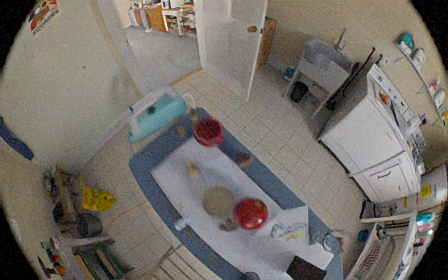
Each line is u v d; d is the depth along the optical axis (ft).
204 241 1.073
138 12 9.286
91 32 1.658
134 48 8.450
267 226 1.109
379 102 1.864
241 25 2.974
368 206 3.298
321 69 3.352
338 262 0.794
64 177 3.153
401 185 1.511
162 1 6.306
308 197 3.819
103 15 1.541
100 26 1.753
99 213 3.261
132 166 1.383
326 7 2.420
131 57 3.299
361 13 1.457
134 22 12.634
